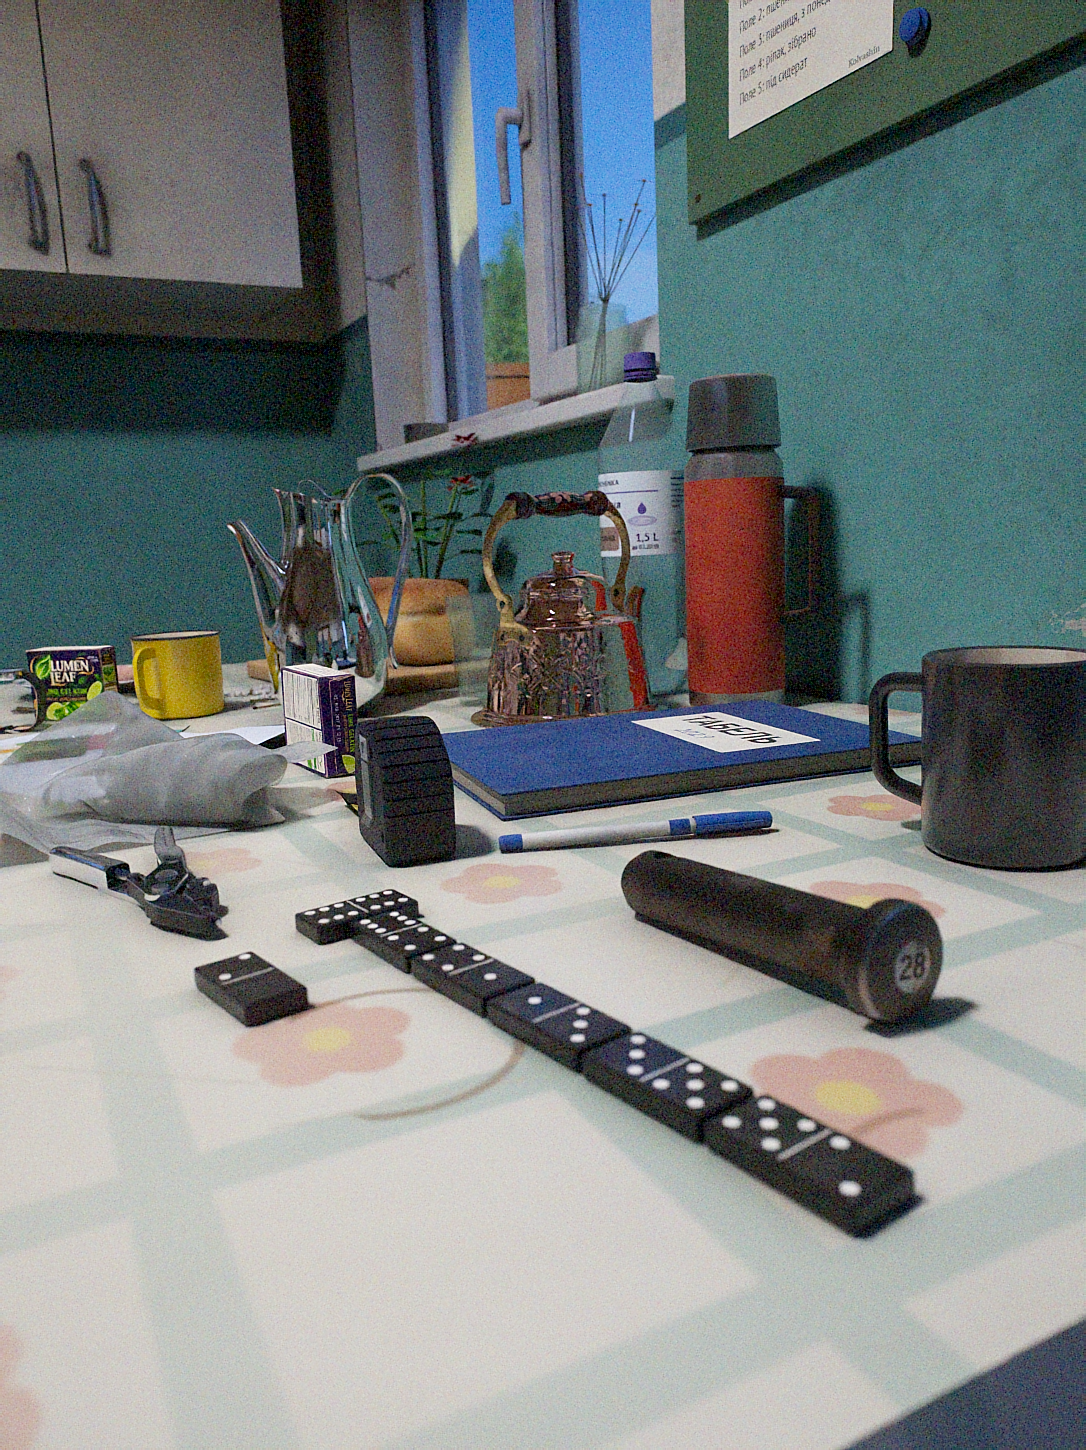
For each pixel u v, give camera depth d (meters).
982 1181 0.262
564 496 0.929
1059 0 0.716
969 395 0.834
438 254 2.032
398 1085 0.322
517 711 0.911
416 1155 0.284
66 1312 0.231
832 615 0.999
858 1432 0.192
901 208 0.872
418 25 1.962
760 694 0.933
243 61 1.874
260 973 0.390
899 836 0.552
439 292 2.046
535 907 0.470
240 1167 0.282
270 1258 0.246
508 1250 0.245
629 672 0.916
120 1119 0.310
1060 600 0.783
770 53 0.964
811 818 0.593
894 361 0.897
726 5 1.010
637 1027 0.352
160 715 1.044
